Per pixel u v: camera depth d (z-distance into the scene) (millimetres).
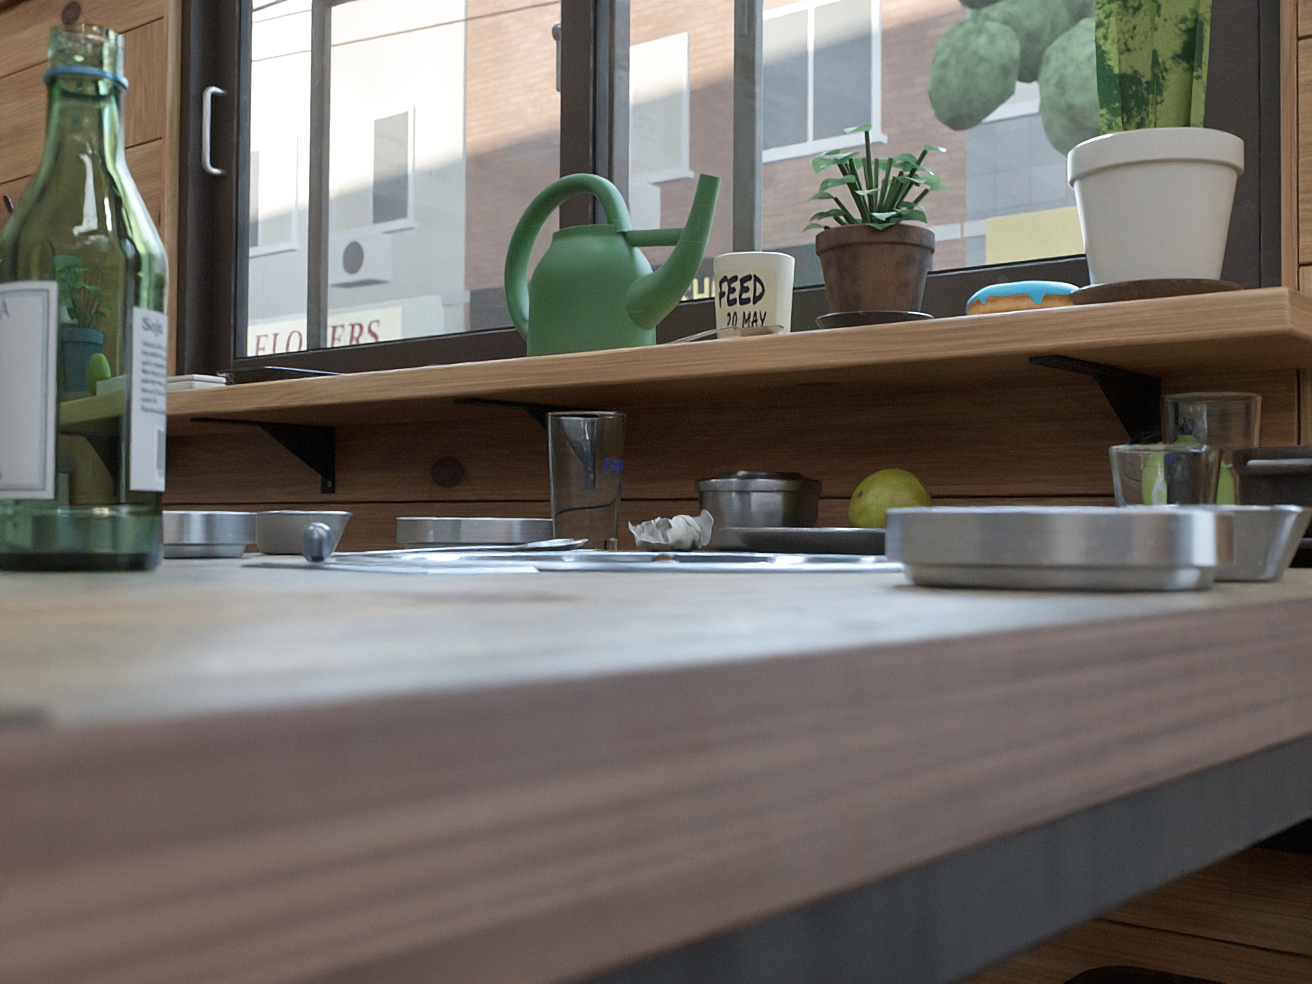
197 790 147
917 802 255
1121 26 1106
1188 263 1065
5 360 568
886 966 268
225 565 693
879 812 246
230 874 150
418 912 169
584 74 1712
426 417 1760
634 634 256
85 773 138
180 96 2219
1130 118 1105
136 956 142
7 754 132
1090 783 310
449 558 872
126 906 141
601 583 497
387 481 1867
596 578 547
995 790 278
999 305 1180
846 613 326
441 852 172
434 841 171
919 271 1236
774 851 223
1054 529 443
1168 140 1052
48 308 563
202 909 147
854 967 260
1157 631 340
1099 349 1062
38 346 562
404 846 167
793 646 232
